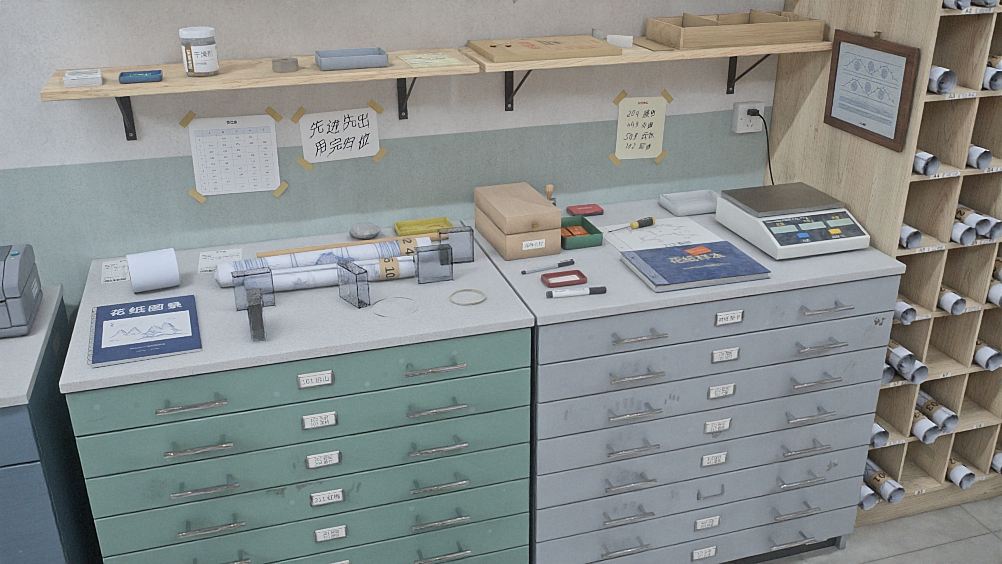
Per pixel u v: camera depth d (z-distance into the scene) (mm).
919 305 2495
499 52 2224
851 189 2450
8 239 2271
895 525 2751
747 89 2710
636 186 2729
